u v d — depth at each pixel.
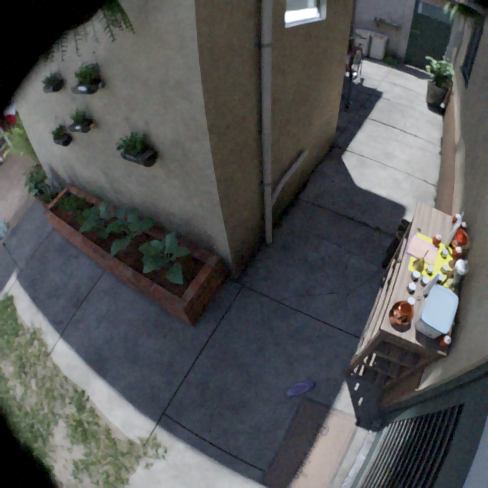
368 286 2.128
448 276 1.083
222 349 1.837
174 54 0.824
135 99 1.092
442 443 0.799
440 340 1.044
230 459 1.446
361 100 3.842
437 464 0.707
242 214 1.762
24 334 1.702
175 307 1.724
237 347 1.850
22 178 2.919
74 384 1.566
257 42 1.045
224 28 0.819
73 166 2.004
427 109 3.951
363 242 2.346
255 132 1.462
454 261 1.256
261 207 1.991
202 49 0.800
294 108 1.760
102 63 0.947
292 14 1.223
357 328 1.948
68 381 1.576
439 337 1.081
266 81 1.214
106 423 1.464
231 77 1.041
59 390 1.507
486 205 1.193
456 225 1.219
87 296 1.974
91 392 1.568
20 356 1.590
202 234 1.802
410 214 2.549
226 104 1.115
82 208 2.005
